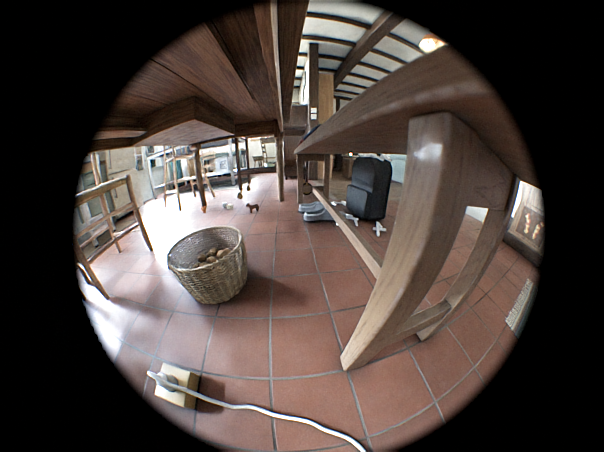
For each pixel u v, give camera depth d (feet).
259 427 0.390
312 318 1.206
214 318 1.109
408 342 0.894
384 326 0.437
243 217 3.300
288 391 0.648
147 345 0.637
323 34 3.524
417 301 0.398
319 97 6.459
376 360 0.817
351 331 1.073
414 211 0.297
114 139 0.775
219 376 0.662
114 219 3.366
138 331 0.702
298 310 1.281
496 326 0.636
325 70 7.176
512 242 1.814
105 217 0.906
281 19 0.348
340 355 0.892
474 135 0.164
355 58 4.972
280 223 2.991
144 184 6.513
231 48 0.564
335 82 8.438
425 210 0.263
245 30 0.397
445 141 0.179
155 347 0.662
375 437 0.298
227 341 0.936
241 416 0.436
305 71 6.317
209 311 1.166
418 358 0.744
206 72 0.583
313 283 1.593
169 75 0.562
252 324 1.117
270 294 1.440
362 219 3.210
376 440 0.276
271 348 0.939
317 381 0.719
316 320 1.187
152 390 0.326
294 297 1.419
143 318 0.851
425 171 0.246
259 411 0.494
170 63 0.417
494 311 0.798
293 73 1.168
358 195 3.045
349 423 0.426
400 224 0.351
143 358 0.513
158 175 7.879
